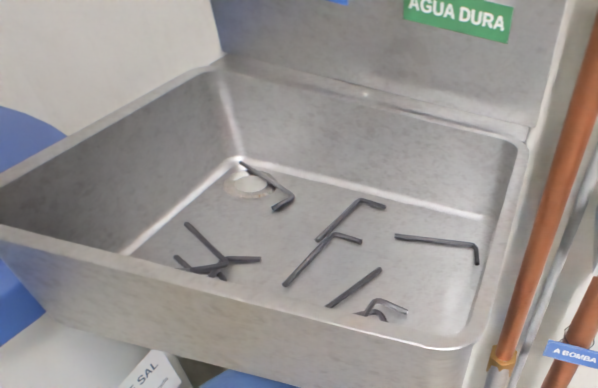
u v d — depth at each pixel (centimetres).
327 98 37.7
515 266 51.8
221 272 33.4
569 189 35.4
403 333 22.2
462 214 43.1
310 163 42.6
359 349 24.2
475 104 38.8
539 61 35.4
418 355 23.5
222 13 37.4
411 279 36.5
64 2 39.9
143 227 35.0
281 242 37.0
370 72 38.6
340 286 34.8
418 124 37.7
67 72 44.9
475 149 38.4
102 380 40.1
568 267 50.4
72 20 41.0
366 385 26.7
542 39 34.3
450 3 33.6
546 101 38.0
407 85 38.7
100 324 27.7
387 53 37.2
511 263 51.6
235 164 43.0
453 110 39.2
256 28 37.8
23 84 47.0
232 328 25.1
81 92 46.3
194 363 84.0
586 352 43.7
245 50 39.3
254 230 37.5
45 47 43.4
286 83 37.7
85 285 24.9
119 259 22.5
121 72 43.8
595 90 29.5
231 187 40.5
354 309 33.5
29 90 47.4
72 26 41.4
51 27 41.8
